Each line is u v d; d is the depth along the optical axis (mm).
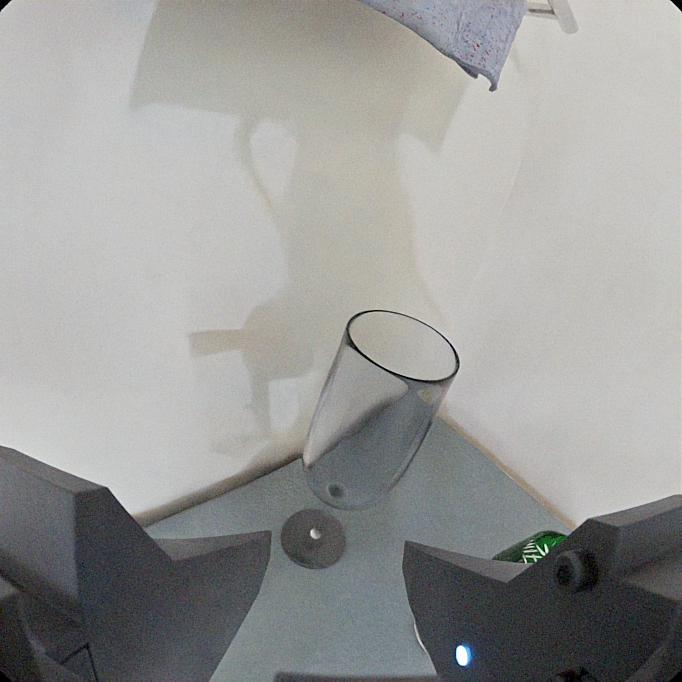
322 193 183
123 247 126
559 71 243
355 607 205
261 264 185
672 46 121
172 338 172
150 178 117
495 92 220
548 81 258
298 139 151
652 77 162
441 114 201
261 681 140
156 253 139
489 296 400
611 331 288
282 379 262
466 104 209
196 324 178
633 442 278
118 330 145
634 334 267
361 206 209
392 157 199
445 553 69
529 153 310
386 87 161
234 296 186
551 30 206
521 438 399
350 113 159
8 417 116
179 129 112
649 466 261
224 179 140
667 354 239
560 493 359
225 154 133
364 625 192
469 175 269
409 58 155
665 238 219
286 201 171
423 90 178
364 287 264
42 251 99
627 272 261
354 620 195
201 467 256
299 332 243
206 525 234
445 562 60
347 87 147
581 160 267
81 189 98
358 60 139
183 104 106
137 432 189
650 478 259
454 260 342
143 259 136
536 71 236
